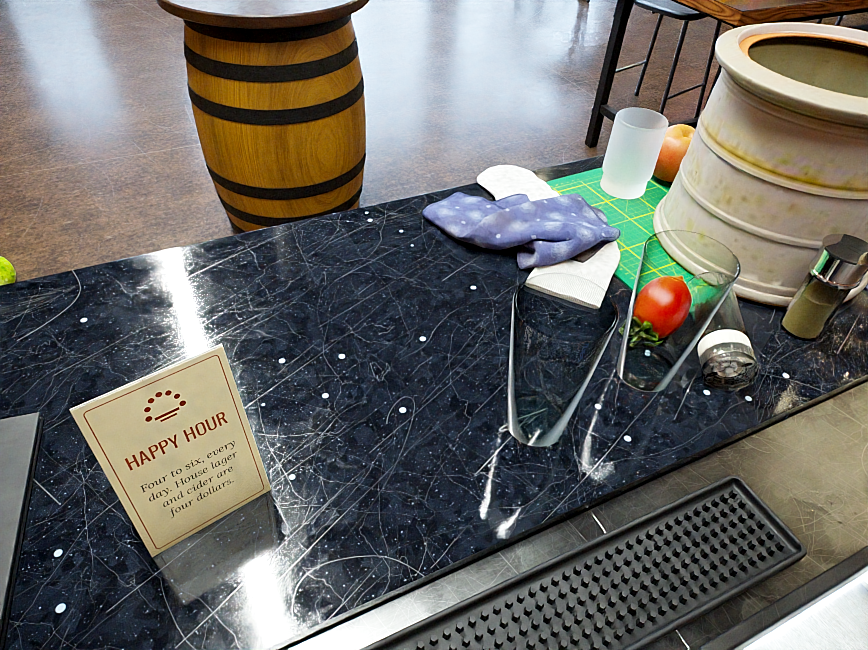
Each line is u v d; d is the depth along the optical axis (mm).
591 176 915
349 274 725
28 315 650
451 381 609
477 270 741
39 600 439
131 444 415
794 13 2249
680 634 455
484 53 4238
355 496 511
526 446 556
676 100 3794
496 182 882
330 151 2231
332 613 442
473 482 526
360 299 693
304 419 567
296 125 2103
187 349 625
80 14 4448
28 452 516
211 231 2574
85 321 648
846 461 577
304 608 443
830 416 616
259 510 498
